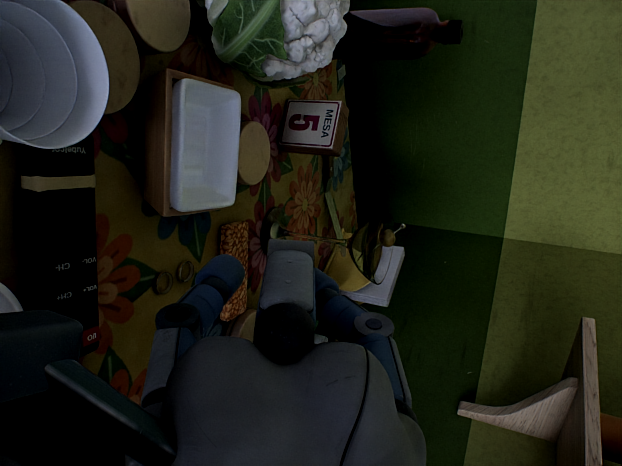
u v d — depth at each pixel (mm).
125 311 409
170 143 380
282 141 614
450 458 845
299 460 127
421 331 1098
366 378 140
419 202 1384
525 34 996
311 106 605
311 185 739
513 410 843
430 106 1188
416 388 975
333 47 455
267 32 394
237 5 385
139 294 422
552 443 840
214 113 440
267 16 386
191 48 437
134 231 405
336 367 141
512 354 1010
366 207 1482
